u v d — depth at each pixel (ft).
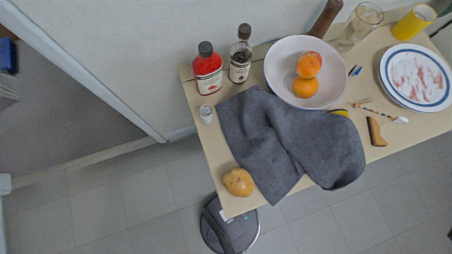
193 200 4.109
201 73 1.672
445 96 2.118
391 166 4.478
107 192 4.083
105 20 1.419
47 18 1.272
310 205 4.170
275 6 1.855
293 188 1.872
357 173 1.694
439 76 2.210
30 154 4.236
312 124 1.913
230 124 1.964
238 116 1.945
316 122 1.908
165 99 2.773
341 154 1.711
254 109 1.815
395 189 4.334
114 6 1.350
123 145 4.362
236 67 1.841
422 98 2.145
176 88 2.607
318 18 2.050
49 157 4.234
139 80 2.187
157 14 1.518
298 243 3.954
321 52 2.063
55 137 4.362
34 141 4.319
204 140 1.969
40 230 3.835
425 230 4.116
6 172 4.112
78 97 4.651
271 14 1.935
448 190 4.374
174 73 2.291
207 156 1.926
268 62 2.014
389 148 2.022
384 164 4.485
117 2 1.332
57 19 1.300
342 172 1.809
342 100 2.157
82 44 1.533
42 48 1.396
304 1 1.920
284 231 4.008
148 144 4.401
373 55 2.346
